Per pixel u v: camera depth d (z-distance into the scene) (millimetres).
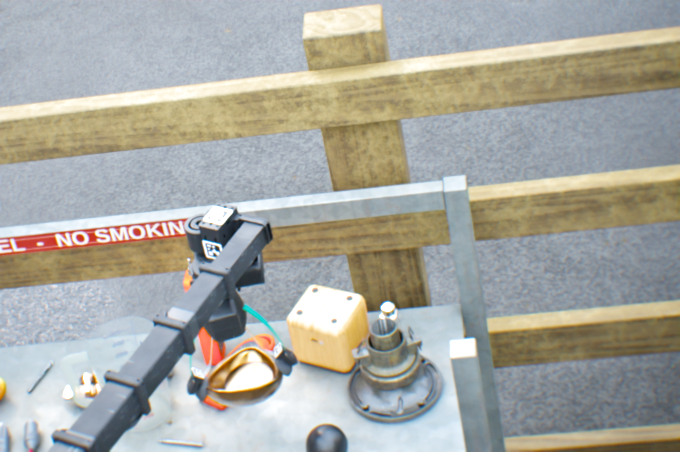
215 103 2698
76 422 2063
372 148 2779
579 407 3623
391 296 2966
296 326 2731
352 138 2769
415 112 2683
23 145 2773
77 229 2755
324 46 2667
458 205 2671
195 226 2350
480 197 2782
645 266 3935
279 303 4069
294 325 2733
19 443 2764
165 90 2724
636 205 2765
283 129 2720
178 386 2802
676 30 2594
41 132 2754
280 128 2719
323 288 2775
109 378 2109
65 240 2769
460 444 2585
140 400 2103
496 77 2634
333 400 2709
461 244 2717
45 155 2782
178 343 2166
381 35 2649
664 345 2941
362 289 2961
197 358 2847
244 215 2331
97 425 2053
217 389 2579
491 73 2631
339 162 2800
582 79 2626
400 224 2820
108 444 2064
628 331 2927
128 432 2738
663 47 2583
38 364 2909
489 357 2859
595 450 3104
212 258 2342
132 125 2734
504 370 3752
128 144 2758
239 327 2403
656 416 3562
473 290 2773
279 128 2719
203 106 2703
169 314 2196
